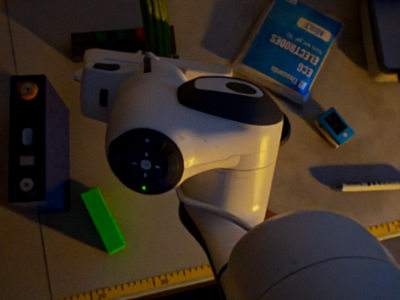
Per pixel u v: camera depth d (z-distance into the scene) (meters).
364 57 0.889
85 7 0.875
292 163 0.838
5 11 0.864
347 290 0.246
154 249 0.792
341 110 0.864
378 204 0.832
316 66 0.859
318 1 0.908
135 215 0.802
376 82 0.880
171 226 0.802
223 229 0.495
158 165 0.442
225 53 0.873
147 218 0.802
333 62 0.883
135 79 0.532
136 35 0.842
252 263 0.292
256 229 0.316
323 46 0.867
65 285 0.771
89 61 0.620
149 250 0.791
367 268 0.260
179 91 0.492
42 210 0.753
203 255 0.795
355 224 0.306
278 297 0.260
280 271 0.272
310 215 0.306
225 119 0.465
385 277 0.258
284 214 0.317
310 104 0.863
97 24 0.870
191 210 0.526
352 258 0.266
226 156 0.467
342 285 0.249
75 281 0.774
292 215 0.309
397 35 0.887
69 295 0.769
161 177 0.447
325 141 0.850
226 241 0.472
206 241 0.497
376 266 0.264
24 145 0.648
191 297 1.638
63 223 0.792
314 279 0.257
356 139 0.854
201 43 0.875
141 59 0.655
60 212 0.795
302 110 0.859
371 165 0.846
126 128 0.438
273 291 0.266
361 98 0.871
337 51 0.888
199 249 0.797
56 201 0.698
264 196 0.519
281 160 0.838
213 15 0.888
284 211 0.819
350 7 0.909
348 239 0.282
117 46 0.836
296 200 0.824
